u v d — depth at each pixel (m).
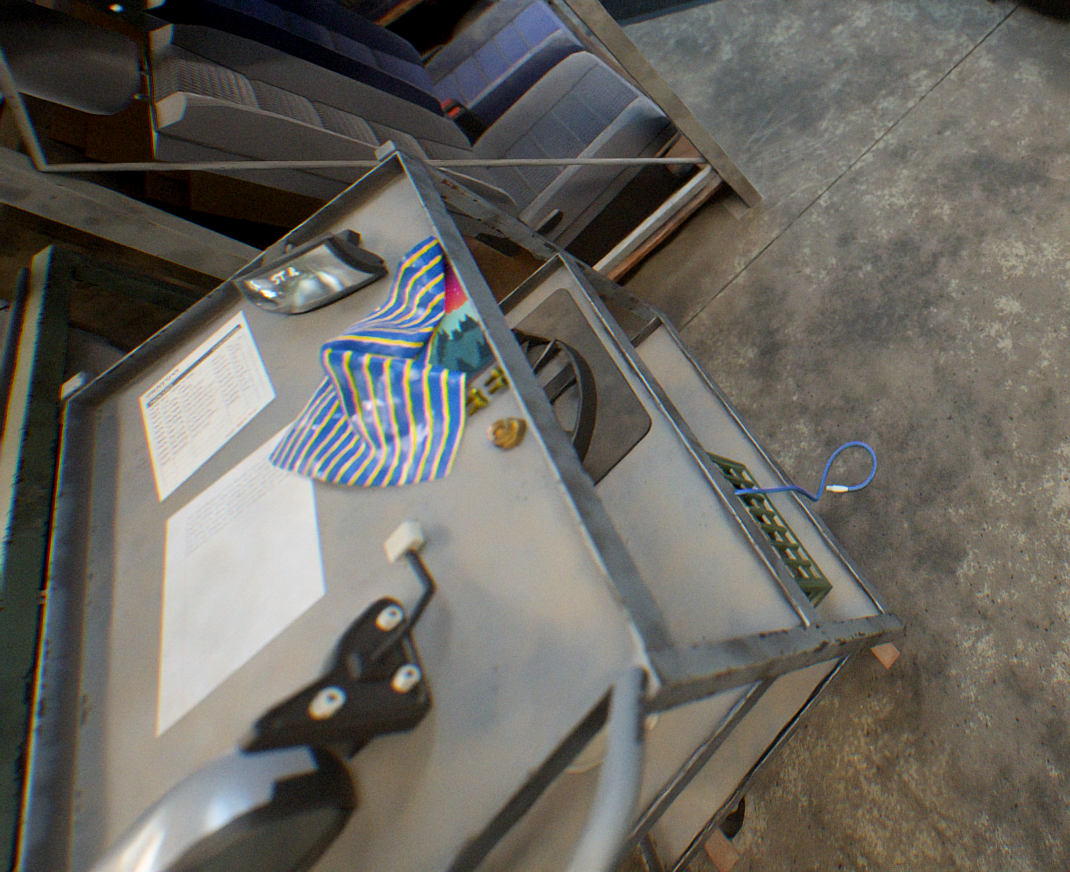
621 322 1.732
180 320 0.828
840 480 1.345
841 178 1.812
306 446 0.672
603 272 1.589
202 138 1.004
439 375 0.654
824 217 1.749
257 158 1.062
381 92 1.507
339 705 0.442
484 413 0.649
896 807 1.033
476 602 0.542
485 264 1.830
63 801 0.533
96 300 1.443
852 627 0.837
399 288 0.746
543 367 1.082
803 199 1.805
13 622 0.777
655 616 0.503
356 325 0.741
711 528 0.857
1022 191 1.627
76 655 0.611
